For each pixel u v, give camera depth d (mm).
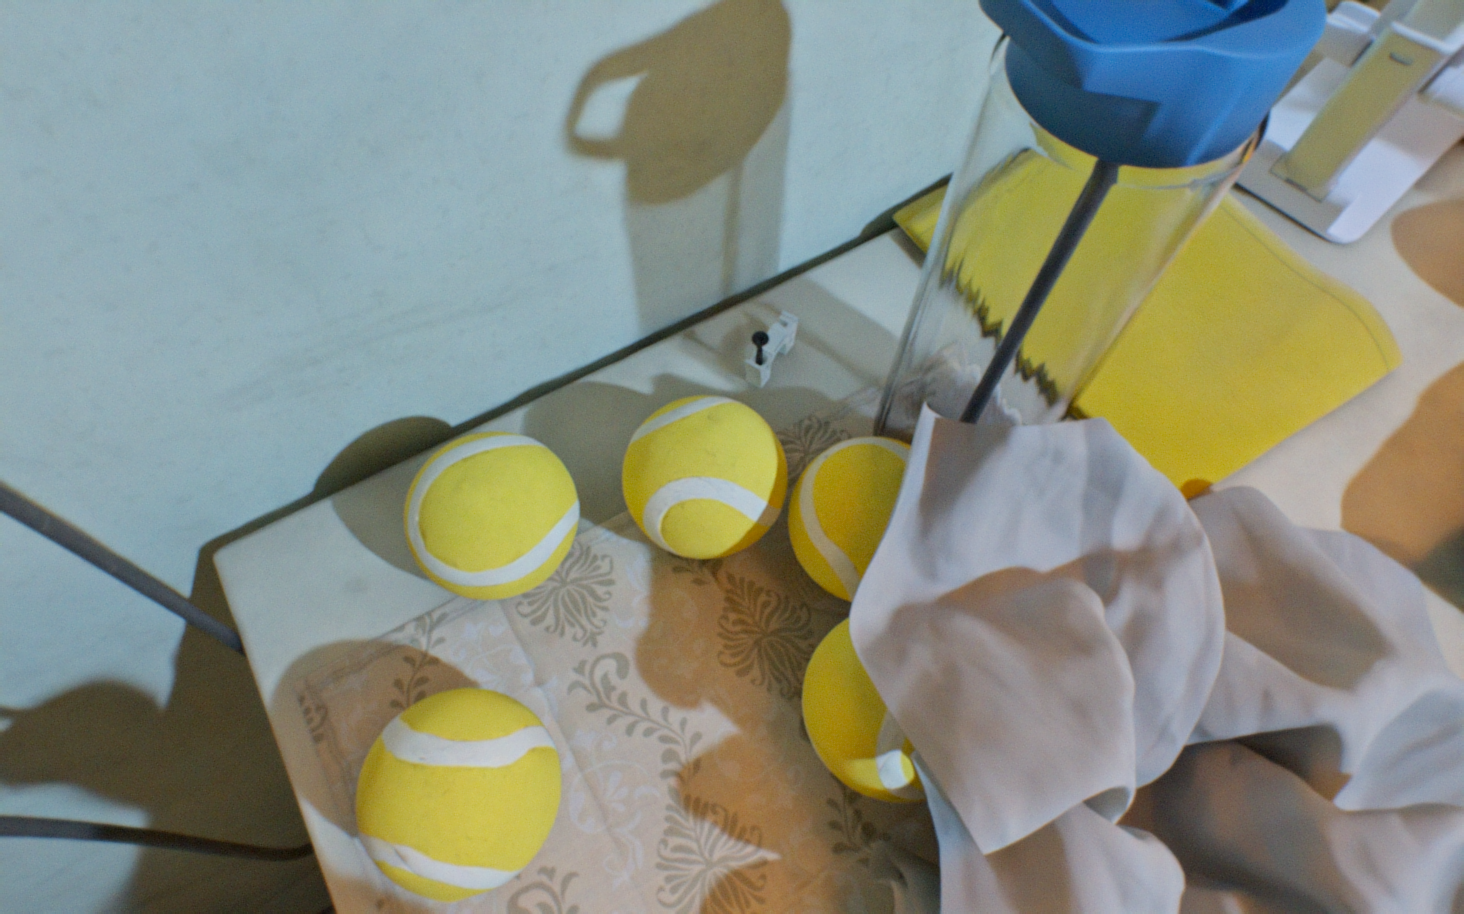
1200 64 192
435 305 361
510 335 401
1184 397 418
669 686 364
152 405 327
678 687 364
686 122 353
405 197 312
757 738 355
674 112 346
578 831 339
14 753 462
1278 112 501
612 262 397
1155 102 202
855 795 346
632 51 313
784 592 382
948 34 394
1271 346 425
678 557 389
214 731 558
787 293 455
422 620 375
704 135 364
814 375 433
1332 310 428
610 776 348
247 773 636
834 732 306
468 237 342
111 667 445
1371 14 429
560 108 316
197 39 237
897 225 502
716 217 411
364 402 386
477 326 385
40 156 240
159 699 493
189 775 589
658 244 404
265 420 363
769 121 378
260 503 404
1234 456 404
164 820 626
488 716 301
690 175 379
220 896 827
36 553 356
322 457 401
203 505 385
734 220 420
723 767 350
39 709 442
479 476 332
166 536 388
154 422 334
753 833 339
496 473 333
